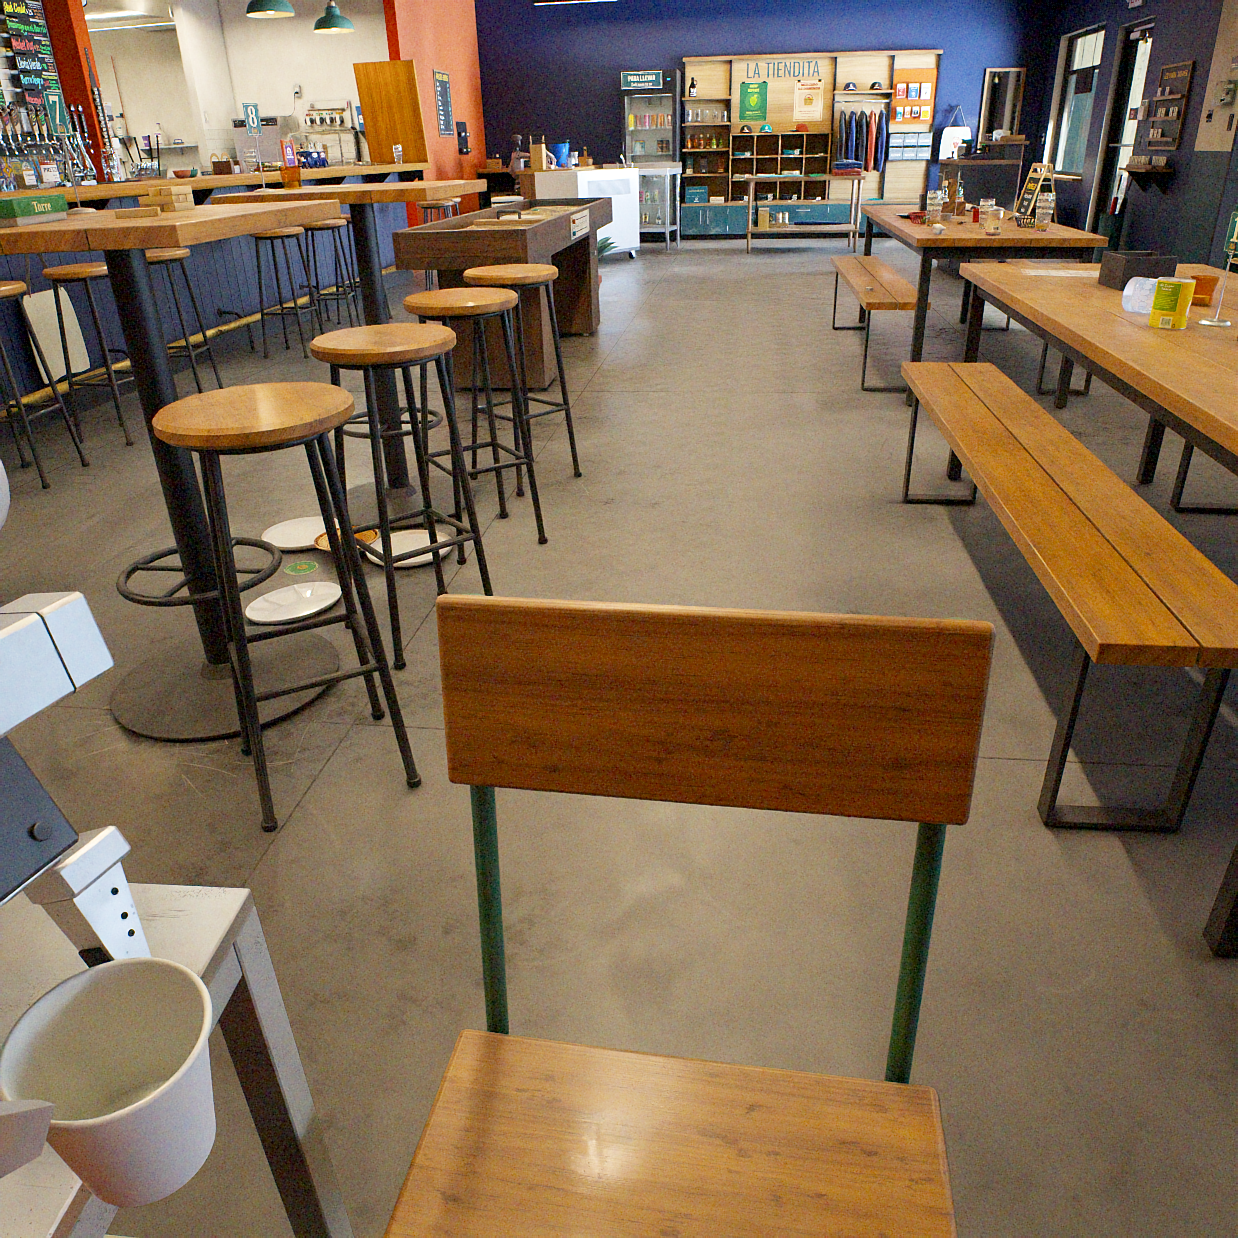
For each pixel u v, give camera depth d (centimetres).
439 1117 71.6
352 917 153.5
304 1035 132.7
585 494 336.5
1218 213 689.3
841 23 1120.5
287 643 234.4
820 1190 65.5
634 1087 73.5
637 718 65.4
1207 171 708.3
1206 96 710.2
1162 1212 106.2
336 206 198.6
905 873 158.9
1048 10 1083.9
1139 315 216.0
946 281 813.1
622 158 1103.3
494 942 76.4
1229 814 169.3
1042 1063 124.9
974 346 317.0
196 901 63.3
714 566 276.4
